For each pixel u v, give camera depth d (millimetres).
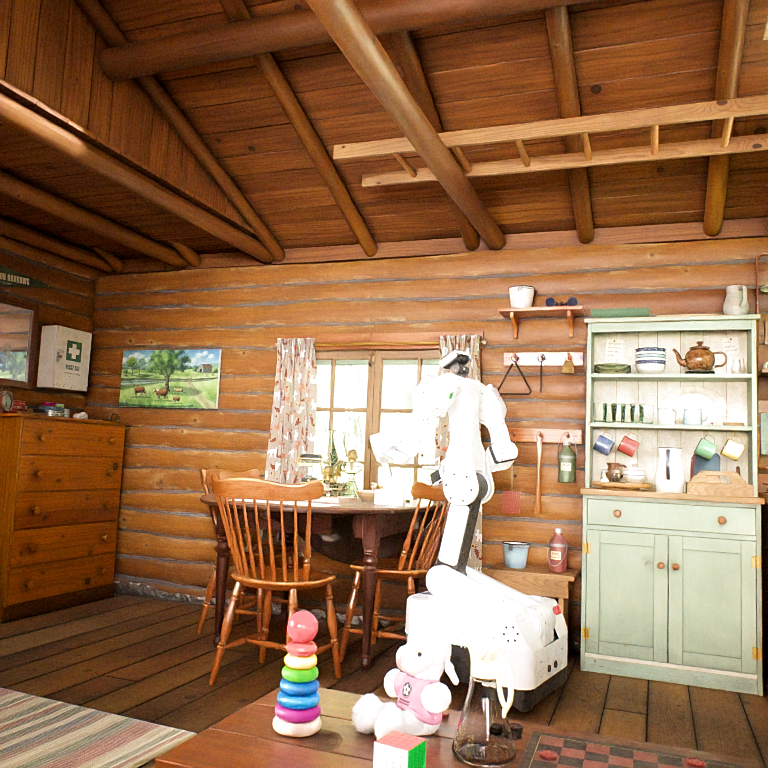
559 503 3943
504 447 3447
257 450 4630
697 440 3717
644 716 2898
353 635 4001
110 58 3262
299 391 4446
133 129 3496
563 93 3176
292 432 4496
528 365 4061
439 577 3208
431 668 1375
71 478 4394
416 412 3090
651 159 3178
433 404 3072
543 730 1410
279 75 3379
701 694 3215
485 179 3899
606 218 4036
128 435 4976
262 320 4716
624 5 2858
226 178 4134
